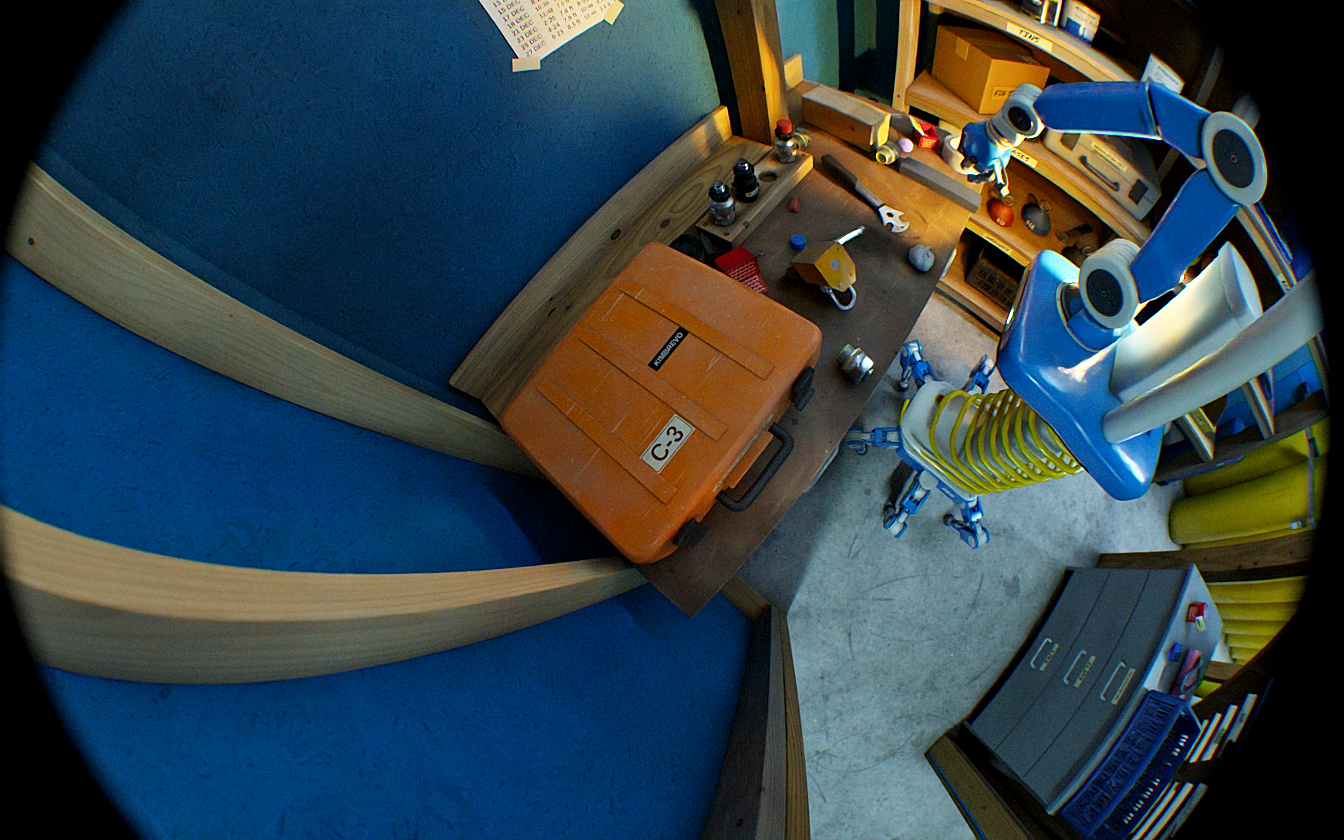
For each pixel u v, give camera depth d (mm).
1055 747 371
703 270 561
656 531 469
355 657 195
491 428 780
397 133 369
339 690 175
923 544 1167
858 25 834
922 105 728
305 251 367
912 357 1157
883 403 1363
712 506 594
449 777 177
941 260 589
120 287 110
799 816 231
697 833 242
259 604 120
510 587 354
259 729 92
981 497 1135
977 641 969
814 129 769
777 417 551
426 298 580
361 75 271
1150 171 279
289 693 136
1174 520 612
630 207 774
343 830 77
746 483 590
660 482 484
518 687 331
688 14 514
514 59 404
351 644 186
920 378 1113
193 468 180
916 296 588
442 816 139
